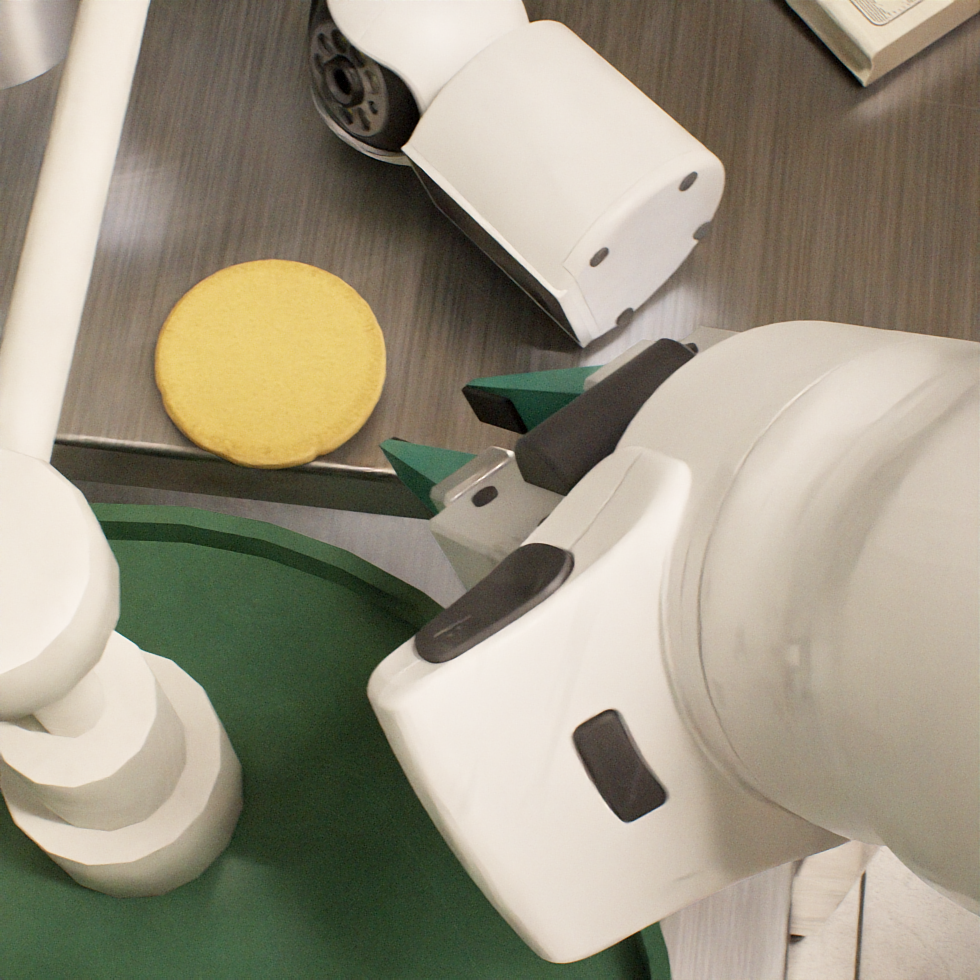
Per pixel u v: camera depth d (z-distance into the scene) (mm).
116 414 749
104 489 1451
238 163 784
